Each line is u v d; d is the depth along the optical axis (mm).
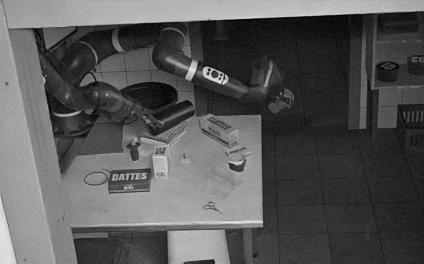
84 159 3316
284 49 5976
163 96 4679
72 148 3343
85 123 3478
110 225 2908
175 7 1135
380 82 4443
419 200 4187
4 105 1228
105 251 3285
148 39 3309
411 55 4546
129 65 4735
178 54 3153
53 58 3304
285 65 5732
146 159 3284
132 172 3128
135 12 1141
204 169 3188
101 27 4621
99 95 2739
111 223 2909
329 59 5772
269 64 3236
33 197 1312
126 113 2857
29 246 1363
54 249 1375
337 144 4733
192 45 4646
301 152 4681
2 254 1390
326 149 4692
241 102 5279
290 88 5410
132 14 1143
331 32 6198
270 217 4141
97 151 3364
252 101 3218
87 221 2930
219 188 3047
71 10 1144
